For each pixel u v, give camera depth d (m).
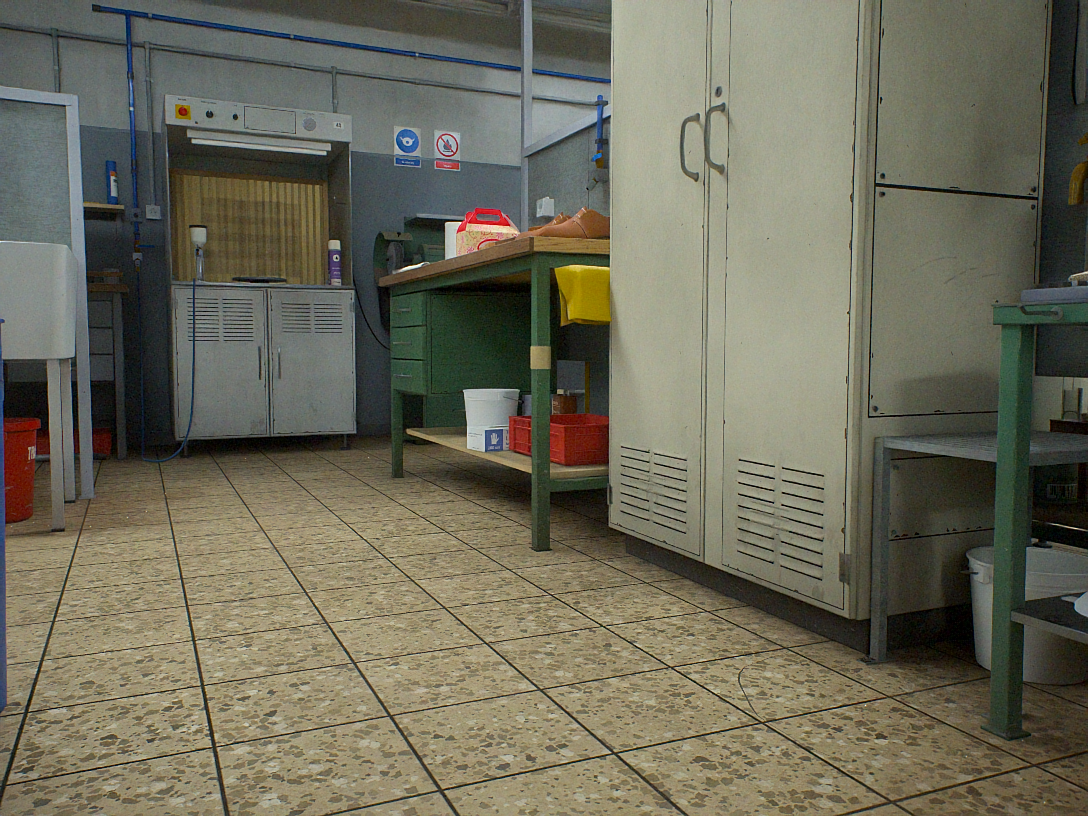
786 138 1.721
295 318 4.660
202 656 1.632
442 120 5.687
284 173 5.265
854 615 1.609
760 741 1.280
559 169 3.757
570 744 1.269
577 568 2.265
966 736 1.303
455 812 1.086
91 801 1.120
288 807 1.100
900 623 1.666
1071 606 1.309
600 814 1.081
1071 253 1.726
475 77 5.758
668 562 2.241
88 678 1.530
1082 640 1.194
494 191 5.857
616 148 2.322
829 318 1.626
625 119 2.276
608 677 1.523
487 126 5.811
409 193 5.628
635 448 2.267
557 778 1.170
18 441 2.846
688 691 1.463
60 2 4.807
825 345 1.638
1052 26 1.753
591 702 1.417
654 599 1.990
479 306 3.450
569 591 2.054
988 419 1.713
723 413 1.929
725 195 1.902
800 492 1.708
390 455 4.608
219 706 1.407
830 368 1.627
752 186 1.818
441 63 5.662
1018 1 1.673
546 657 1.620
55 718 1.368
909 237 1.603
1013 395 1.271
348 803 1.109
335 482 3.697
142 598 2.008
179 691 1.469
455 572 2.226
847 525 1.601
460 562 2.329
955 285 1.656
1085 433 2.065
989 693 1.464
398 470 3.823
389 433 5.658
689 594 2.030
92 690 1.477
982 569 1.538
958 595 1.709
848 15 1.568
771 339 1.776
